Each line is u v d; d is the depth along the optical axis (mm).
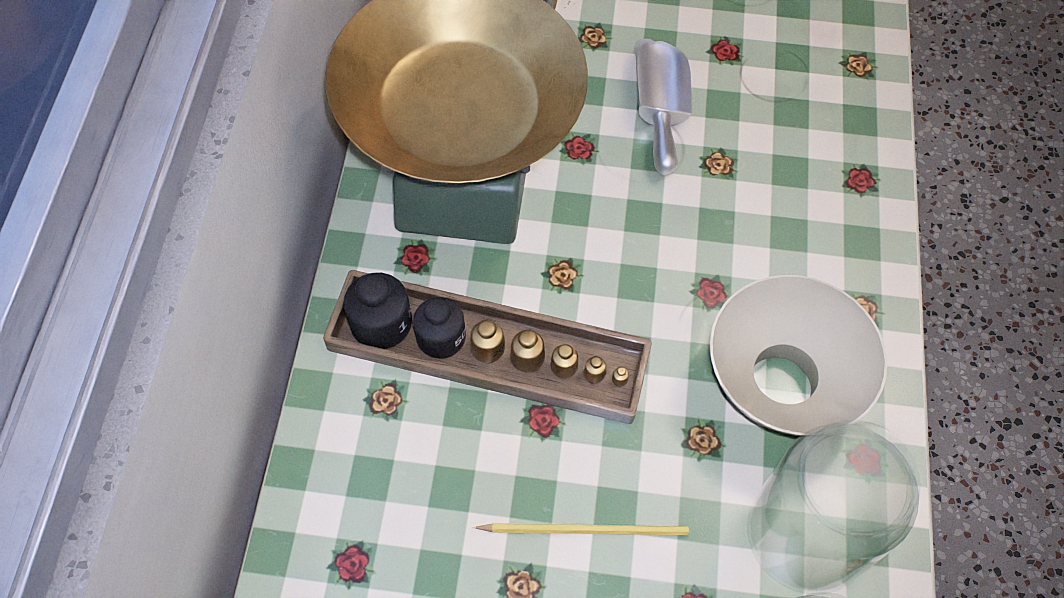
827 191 996
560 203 986
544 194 991
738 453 877
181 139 714
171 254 704
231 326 802
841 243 970
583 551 838
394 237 968
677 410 893
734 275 954
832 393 861
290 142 897
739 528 848
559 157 1010
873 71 1063
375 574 828
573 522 848
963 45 2090
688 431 885
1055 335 1800
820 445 881
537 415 890
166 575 729
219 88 768
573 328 906
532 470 868
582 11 1094
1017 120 2007
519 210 950
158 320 682
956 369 1769
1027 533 1643
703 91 1048
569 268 955
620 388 896
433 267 954
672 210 984
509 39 896
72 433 613
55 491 598
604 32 1082
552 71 873
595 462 872
